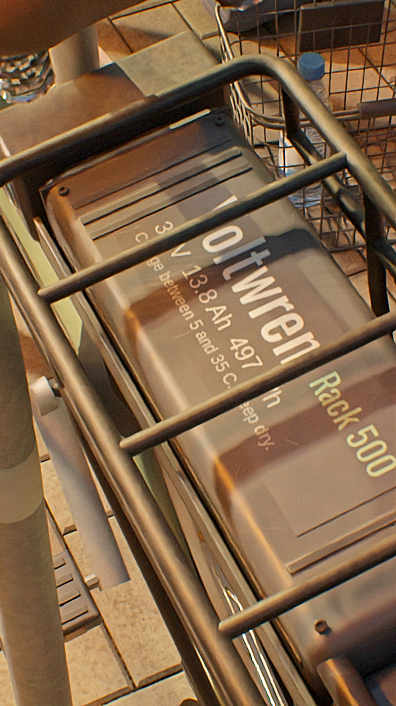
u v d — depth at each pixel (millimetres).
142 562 817
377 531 614
